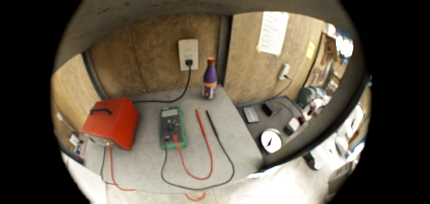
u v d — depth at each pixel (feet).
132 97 1.153
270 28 1.074
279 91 2.382
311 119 4.101
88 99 0.795
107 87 0.944
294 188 1.541
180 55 1.013
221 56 1.231
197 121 0.959
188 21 0.853
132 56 0.883
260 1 0.261
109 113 0.490
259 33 1.128
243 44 1.219
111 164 0.349
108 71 0.814
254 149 0.723
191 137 0.811
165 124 0.781
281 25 1.036
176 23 0.829
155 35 0.841
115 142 0.408
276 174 2.543
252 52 1.342
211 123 0.923
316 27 0.982
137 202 1.062
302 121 1.438
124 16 0.294
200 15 0.834
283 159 0.423
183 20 0.828
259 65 1.554
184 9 0.590
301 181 1.659
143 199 1.336
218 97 1.281
